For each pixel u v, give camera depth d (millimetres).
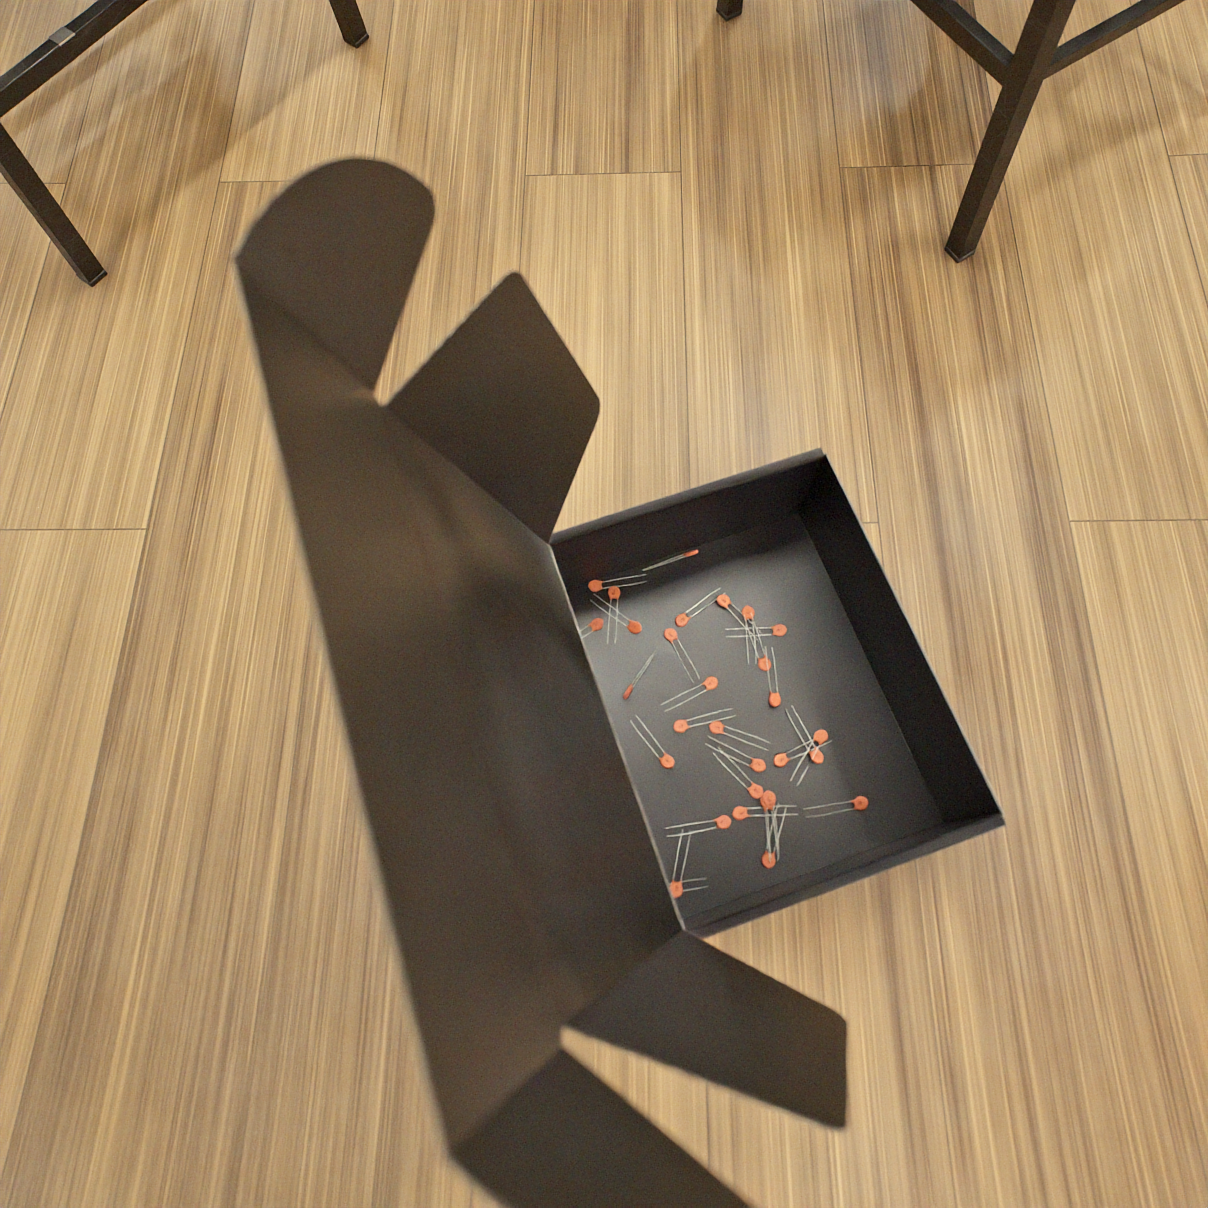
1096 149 900
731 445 795
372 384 402
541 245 882
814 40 968
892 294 847
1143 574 739
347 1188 603
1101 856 661
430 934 245
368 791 244
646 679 717
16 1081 634
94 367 849
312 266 343
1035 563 745
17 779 710
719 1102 613
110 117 963
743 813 674
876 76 946
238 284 302
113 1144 617
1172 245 855
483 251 882
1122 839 665
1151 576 738
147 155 943
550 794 407
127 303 875
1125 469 773
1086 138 905
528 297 473
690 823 675
